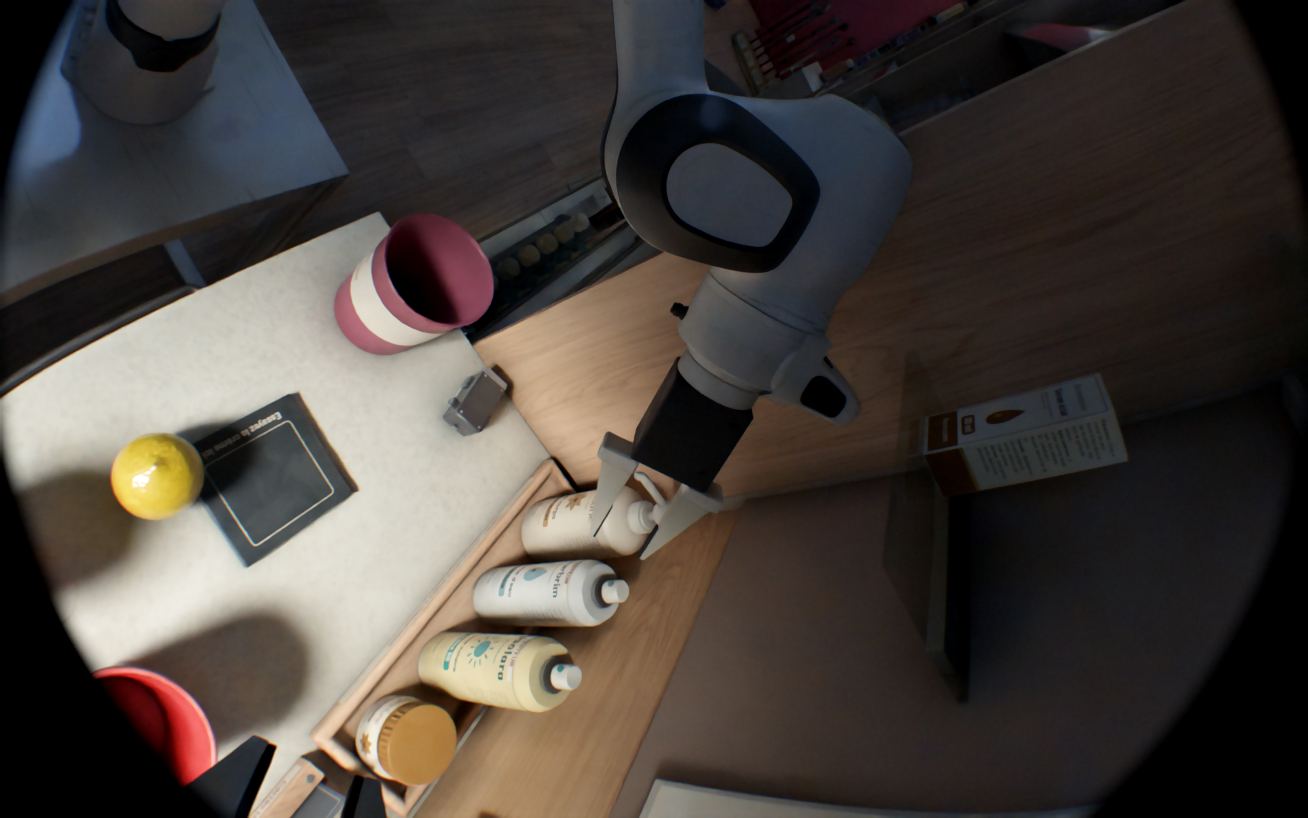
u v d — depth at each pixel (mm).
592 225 1691
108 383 397
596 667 527
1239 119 302
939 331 453
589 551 588
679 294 536
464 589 572
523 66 2449
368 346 568
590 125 2706
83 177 519
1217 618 257
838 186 322
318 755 420
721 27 4751
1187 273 357
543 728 487
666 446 400
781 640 431
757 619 463
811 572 478
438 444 612
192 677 374
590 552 588
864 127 316
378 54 1847
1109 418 315
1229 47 287
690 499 423
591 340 608
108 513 370
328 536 494
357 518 520
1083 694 275
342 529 506
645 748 402
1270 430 327
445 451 616
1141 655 272
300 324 537
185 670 372
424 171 1853
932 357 465
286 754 402
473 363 681
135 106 559
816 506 551
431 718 446
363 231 622
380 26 1889
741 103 309
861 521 500
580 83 2759
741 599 494
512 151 2219
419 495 576
